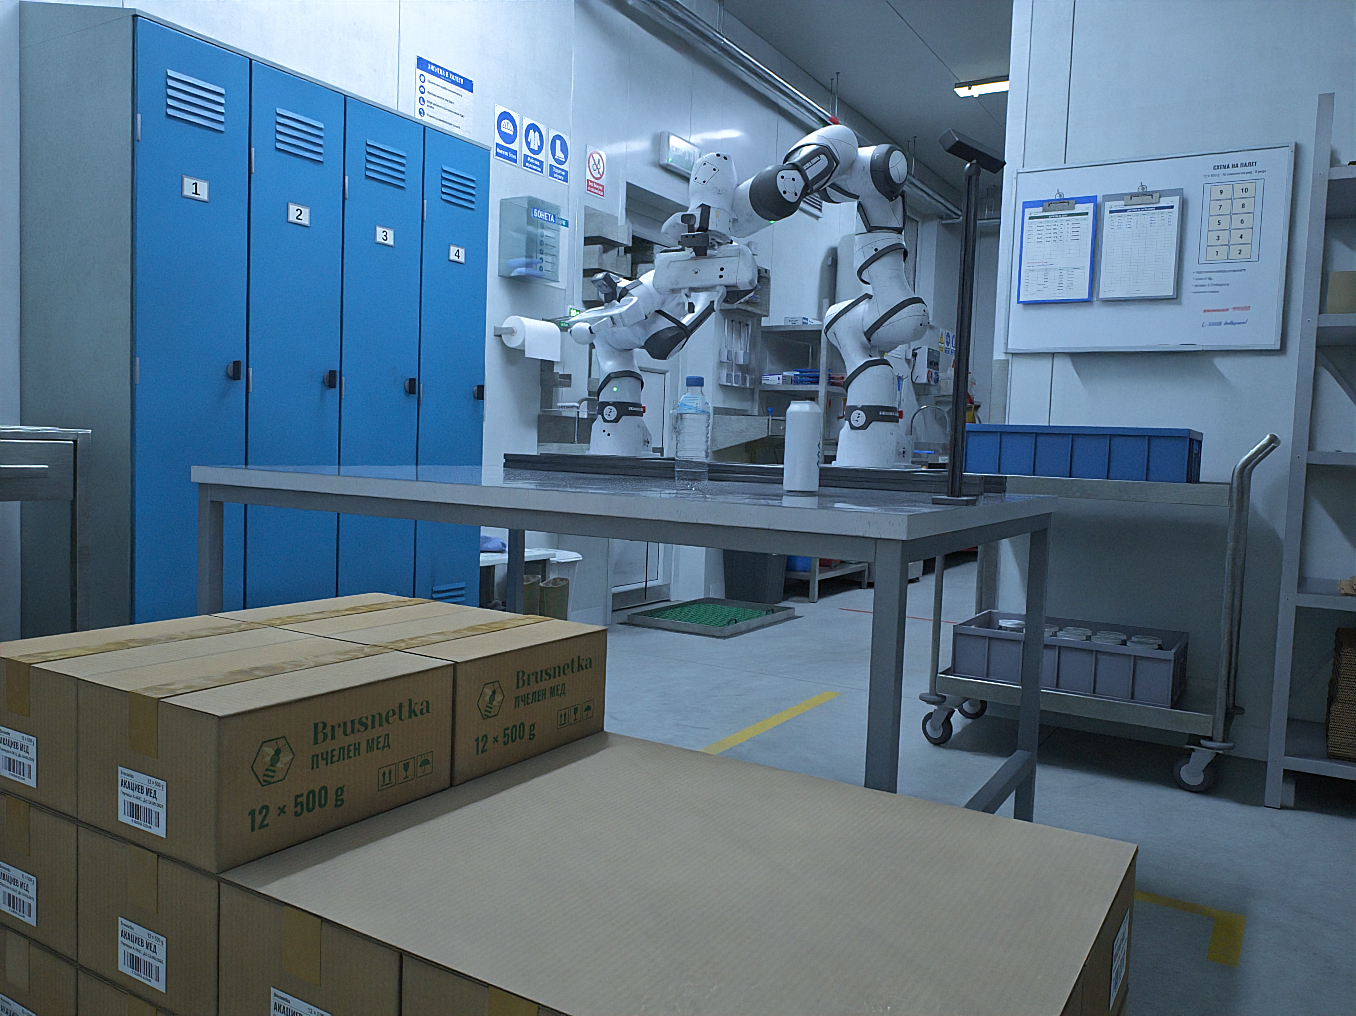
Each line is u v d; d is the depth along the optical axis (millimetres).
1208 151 3139
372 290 2996
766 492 1938
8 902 1186
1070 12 3343
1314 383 3032
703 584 5795
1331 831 2537
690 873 1029
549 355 4277
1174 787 2834
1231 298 3124
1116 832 2475
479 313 3382
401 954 861
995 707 3538
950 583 7100
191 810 1001
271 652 1254
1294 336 3054
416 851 1057
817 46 6050
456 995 828
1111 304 3298
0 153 2601
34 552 2663
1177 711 2764
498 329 4177
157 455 2472
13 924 1185
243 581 2708
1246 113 3098
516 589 3083
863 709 3558
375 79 3595
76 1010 1123
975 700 3465
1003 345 3473
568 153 4519
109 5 2806
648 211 5373
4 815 1186
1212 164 3138
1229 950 1896
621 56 4811
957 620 5534
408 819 1146
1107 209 3277
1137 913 2037
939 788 2750
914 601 6179
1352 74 2959
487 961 843
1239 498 2682
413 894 958
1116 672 2892
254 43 3187
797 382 6278
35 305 2620
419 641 1349
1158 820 2569
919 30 5765
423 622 1491
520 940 879
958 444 1736
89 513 2307
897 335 2326
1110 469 2882
